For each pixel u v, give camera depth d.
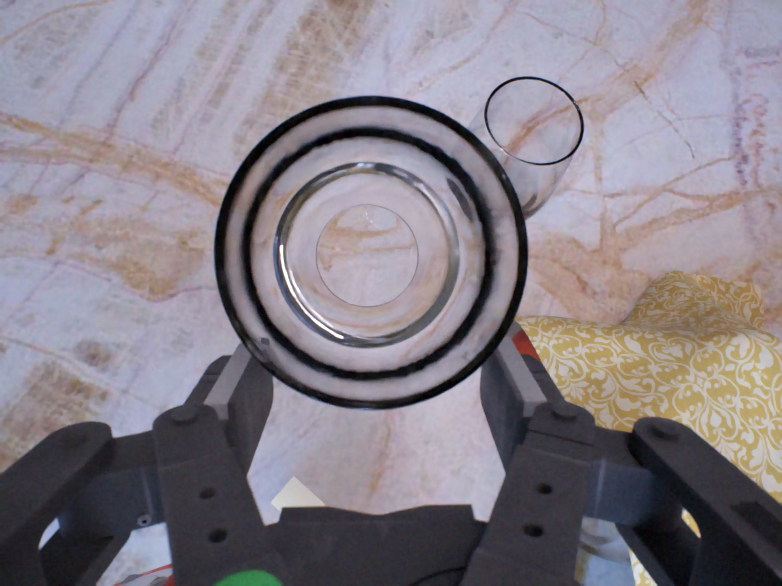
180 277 0.419
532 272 0.452
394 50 0.501
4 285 0.403
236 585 0.058
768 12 0.565
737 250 0.479
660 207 0.483
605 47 0.529
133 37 0.476
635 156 0.496
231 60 0.480
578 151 0.491
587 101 0.508
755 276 0.473
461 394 0.416
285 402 0.401
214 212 0.437
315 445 0.394
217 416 0.103
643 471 0.098
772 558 0.072
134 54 0.471
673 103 0.518
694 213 0.485
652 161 0.496
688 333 0.342
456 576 0.070
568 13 0.536
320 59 0.490
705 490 0.085
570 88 0.510
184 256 0.424
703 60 0.537
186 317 0.411
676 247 0.473
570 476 0.080
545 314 0.442
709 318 0.359
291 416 0.398
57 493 0.083
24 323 0.397
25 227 0.417
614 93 0.514
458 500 0.394
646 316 0.419
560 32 0.528
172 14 0.487
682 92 0.523
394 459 0.397
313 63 0.488
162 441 0.095
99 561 0.095
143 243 0.424
